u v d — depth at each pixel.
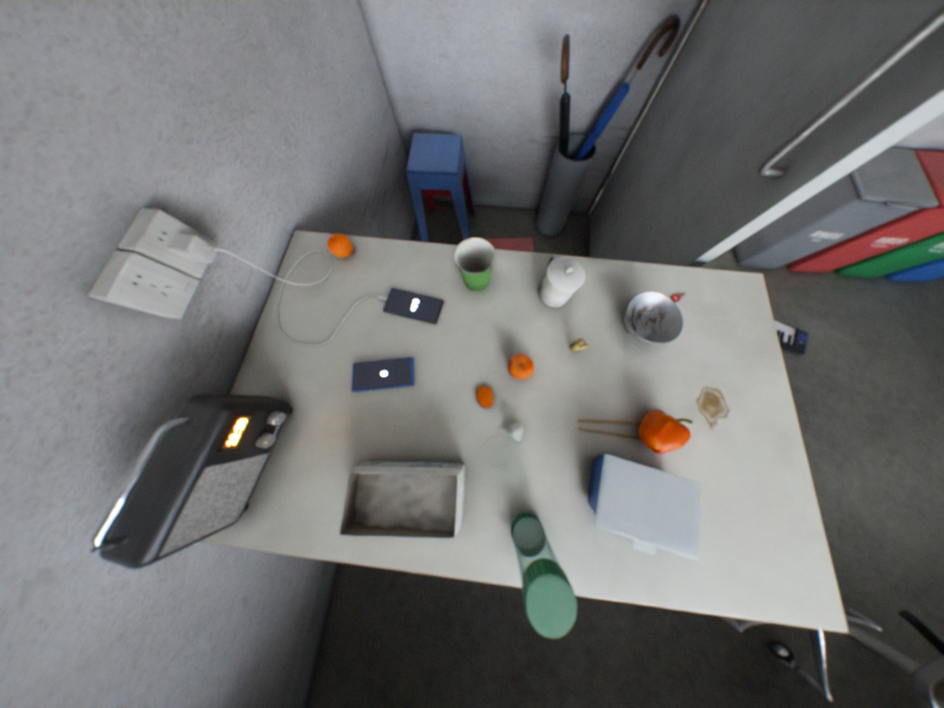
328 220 0.778
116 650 0.400
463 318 0.573
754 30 0.560
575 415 0.511
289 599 0.783
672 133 0.814
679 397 0.520
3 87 0.266
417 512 0.430
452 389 0.526
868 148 0.358
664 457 0.487
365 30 0.861
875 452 1.167
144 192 0.378
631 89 0.956
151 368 0.407
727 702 0.924
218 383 0.510
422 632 0.984
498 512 0.461
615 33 0.822
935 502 1.108
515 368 0.494
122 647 0.407
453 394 0.523
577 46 0.861
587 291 0.592
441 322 0.570
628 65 0.893
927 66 0.308
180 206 0.421
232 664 0.609
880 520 1.089
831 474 1.141
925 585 1.022
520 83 0.976
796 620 0.415
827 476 1.139
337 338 0.560
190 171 0.430
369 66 0.905
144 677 0.440
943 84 0.294
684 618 0.994
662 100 0.903
